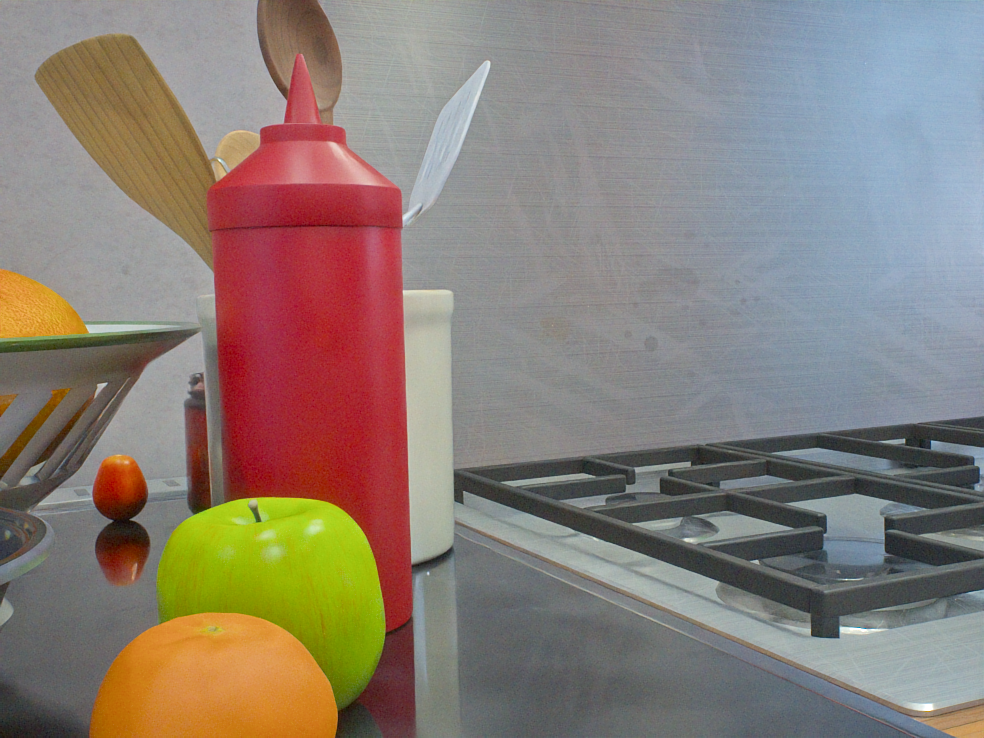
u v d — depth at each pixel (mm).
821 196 1153
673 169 1070
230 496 467
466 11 966
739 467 867
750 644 504
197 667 290
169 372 877
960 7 1220
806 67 1133
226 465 469
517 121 994
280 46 611
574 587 536
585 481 807
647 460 938
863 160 1174
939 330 1238
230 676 289
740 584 557
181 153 515
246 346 451
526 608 503
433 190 672
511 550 610
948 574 539
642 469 968
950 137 1226
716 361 1107
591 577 623
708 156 1087
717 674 414
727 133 1095
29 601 539
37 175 828
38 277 832
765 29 1108
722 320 1107
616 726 368
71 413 460
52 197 833
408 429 572
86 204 843
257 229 444
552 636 462
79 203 841
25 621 506
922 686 444
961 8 1220
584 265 1033
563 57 1010
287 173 444
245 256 447
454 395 983
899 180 1198
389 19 935
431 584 547
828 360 1171
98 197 847
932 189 1220
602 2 1024
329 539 370
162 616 372
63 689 417
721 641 449
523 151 998
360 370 455
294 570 359
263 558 357
